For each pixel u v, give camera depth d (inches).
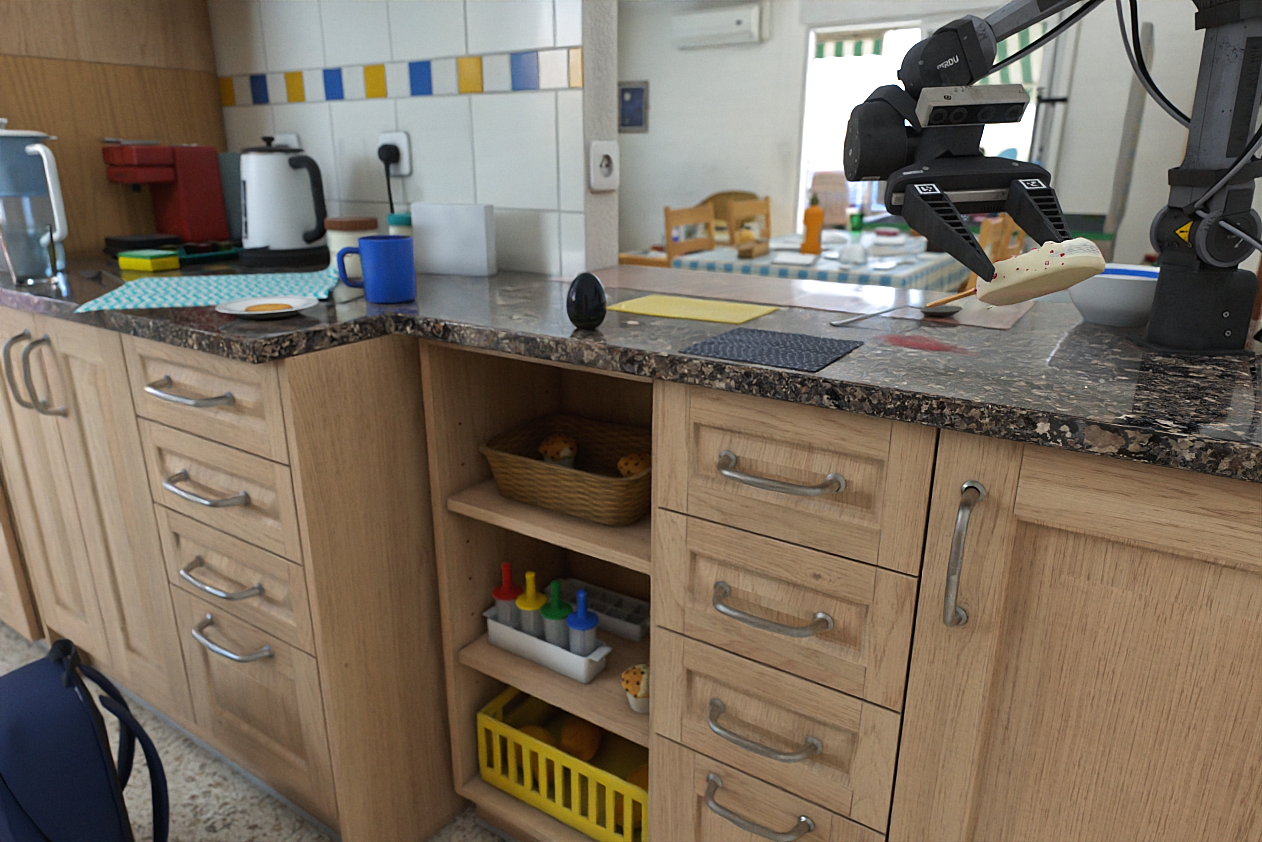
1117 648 27.48
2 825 41.06
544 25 53.71
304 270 60.08
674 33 286.38
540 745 48.88
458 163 60.97
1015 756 30.59
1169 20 216.30
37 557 65.54
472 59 57.73
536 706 56.93
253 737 51.99
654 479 37.55
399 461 46.51
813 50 274.95
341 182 68.77
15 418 61.30
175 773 60.36
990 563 29.09
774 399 32.19
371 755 48.65
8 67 61.26
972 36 29.69
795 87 275.46
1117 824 29.02
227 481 45.70
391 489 46.36
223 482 45.87
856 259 114.00
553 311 42.55
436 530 47.44
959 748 31.63
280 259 61.74
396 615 48.40
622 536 42.28
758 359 32.51
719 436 34.38
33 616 69.23
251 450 43.08
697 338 36.39
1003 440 27.75
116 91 67.63
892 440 29.93
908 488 30.07
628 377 36.87
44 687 43.79
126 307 45.35
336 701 45.63
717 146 296.55
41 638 75.71
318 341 40.62
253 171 60.77
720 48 286.46
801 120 277.69
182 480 47.63
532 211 58.30
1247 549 24.64
